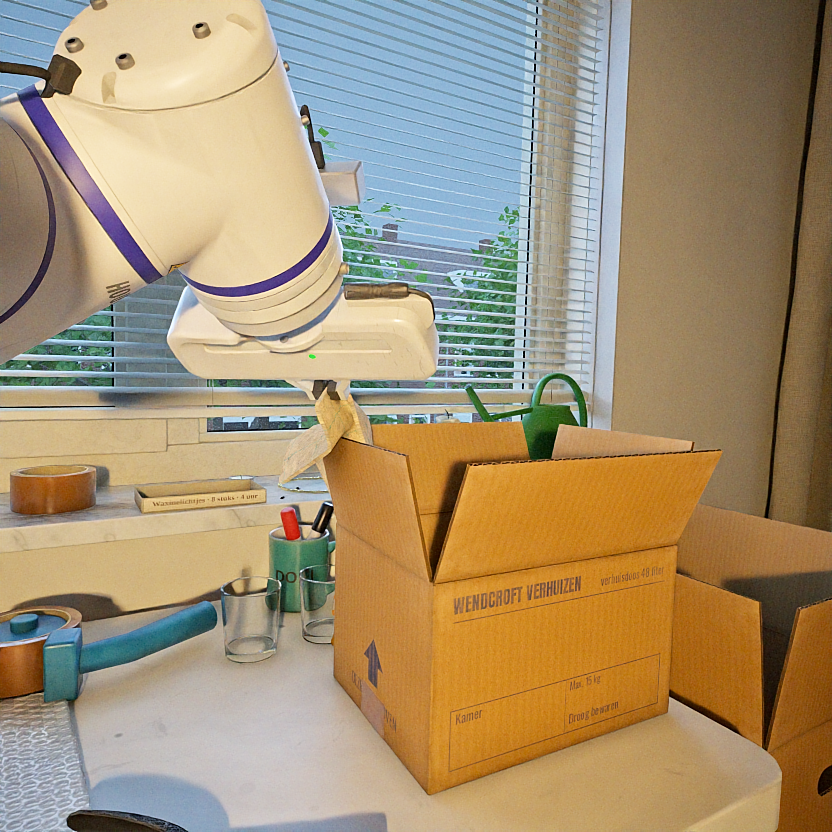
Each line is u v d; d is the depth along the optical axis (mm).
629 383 1313
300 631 742
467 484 413
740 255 1470
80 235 272
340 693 603
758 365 1540
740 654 624
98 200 271
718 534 1013
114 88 253
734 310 1475
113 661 600
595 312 1325
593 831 430
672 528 553
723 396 1479
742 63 1420
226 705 577
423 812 444
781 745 636
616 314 1277
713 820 447
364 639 558
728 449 1505
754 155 1468
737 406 1510
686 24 1317
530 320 1399
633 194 1276
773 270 1542
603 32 1294
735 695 636
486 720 479
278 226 327
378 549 530
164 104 256
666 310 1354
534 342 1410
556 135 1241
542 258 1384
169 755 501
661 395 1367
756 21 1434
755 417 1551
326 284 382
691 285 1389
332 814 440
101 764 488
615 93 1269
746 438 1538
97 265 286
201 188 289
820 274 1466
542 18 1221
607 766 501
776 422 1599
